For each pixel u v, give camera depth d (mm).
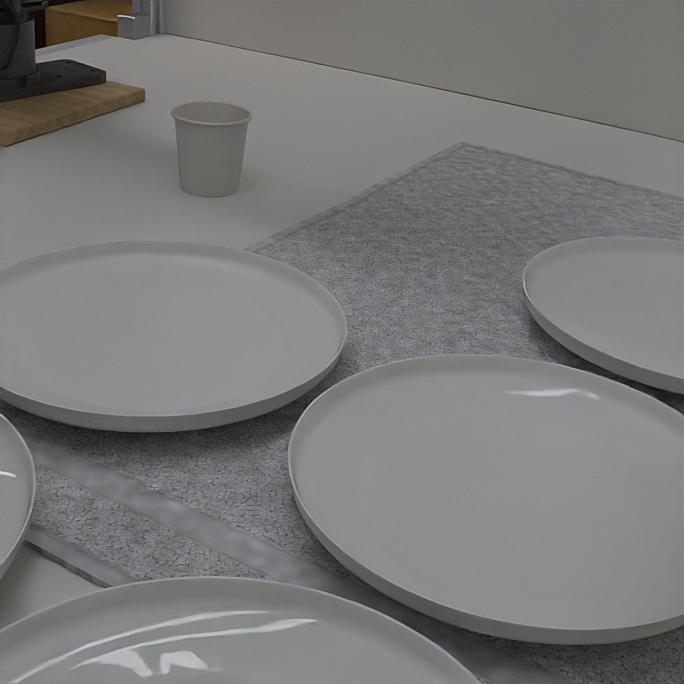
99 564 441
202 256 681
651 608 426
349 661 392
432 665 384
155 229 769
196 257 681
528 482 504
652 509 492
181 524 468
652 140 1078
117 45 1258
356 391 547
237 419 516
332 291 691
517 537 466
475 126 1068
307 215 816
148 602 403
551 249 721
